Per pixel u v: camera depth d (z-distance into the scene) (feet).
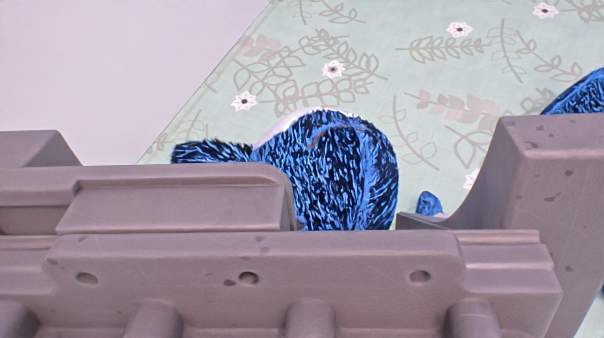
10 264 0.207
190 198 0.206
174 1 1.504
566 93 1.336
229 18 1.799
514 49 1.722
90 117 1.359
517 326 0.195
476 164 1.468
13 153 0.239
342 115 0.586
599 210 0.232
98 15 1.265
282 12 1.976
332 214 0.514
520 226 0.241
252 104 1.704
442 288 0.181
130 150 1.557
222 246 0.178
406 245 0.172
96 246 0.182
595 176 0.218
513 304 0.186
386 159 0.558
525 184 0.223
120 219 0.198
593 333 1.164
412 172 1.476
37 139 0.247
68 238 0.186
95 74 1.323
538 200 0.229
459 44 1.765
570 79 1.617
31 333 0.203
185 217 0.197
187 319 0.203
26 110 1.171
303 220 0.524
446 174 1.459
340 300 0.189
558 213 0.234
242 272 0.180
